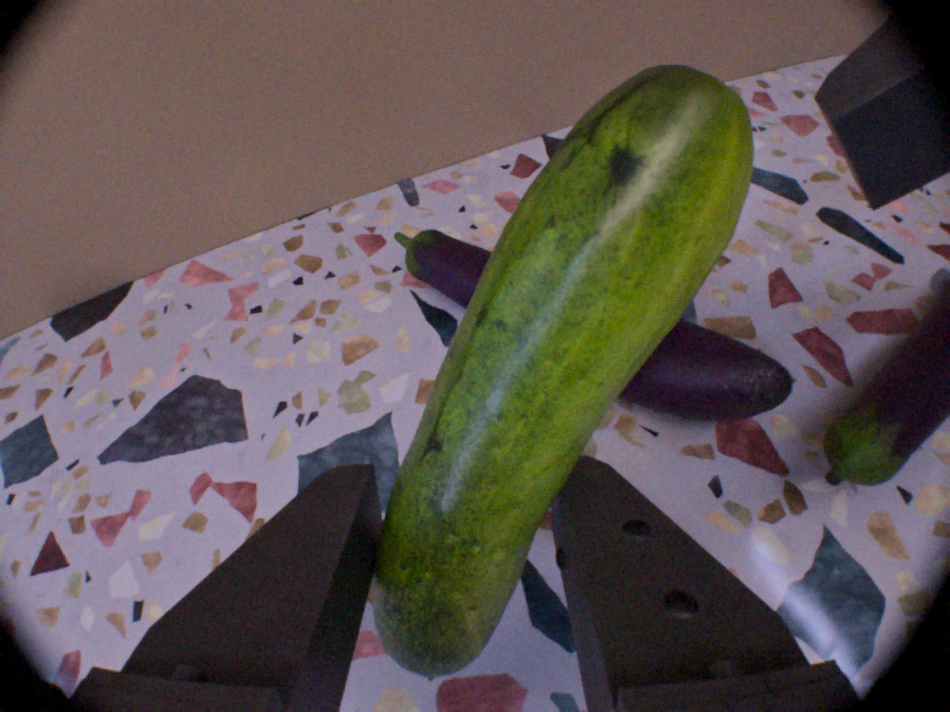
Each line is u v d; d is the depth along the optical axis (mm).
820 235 294
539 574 193
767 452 211
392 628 115
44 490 243
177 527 223
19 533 227
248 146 317
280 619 84
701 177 85
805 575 176
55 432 268
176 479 240
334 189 367
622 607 82
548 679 168
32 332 331
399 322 290
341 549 102
